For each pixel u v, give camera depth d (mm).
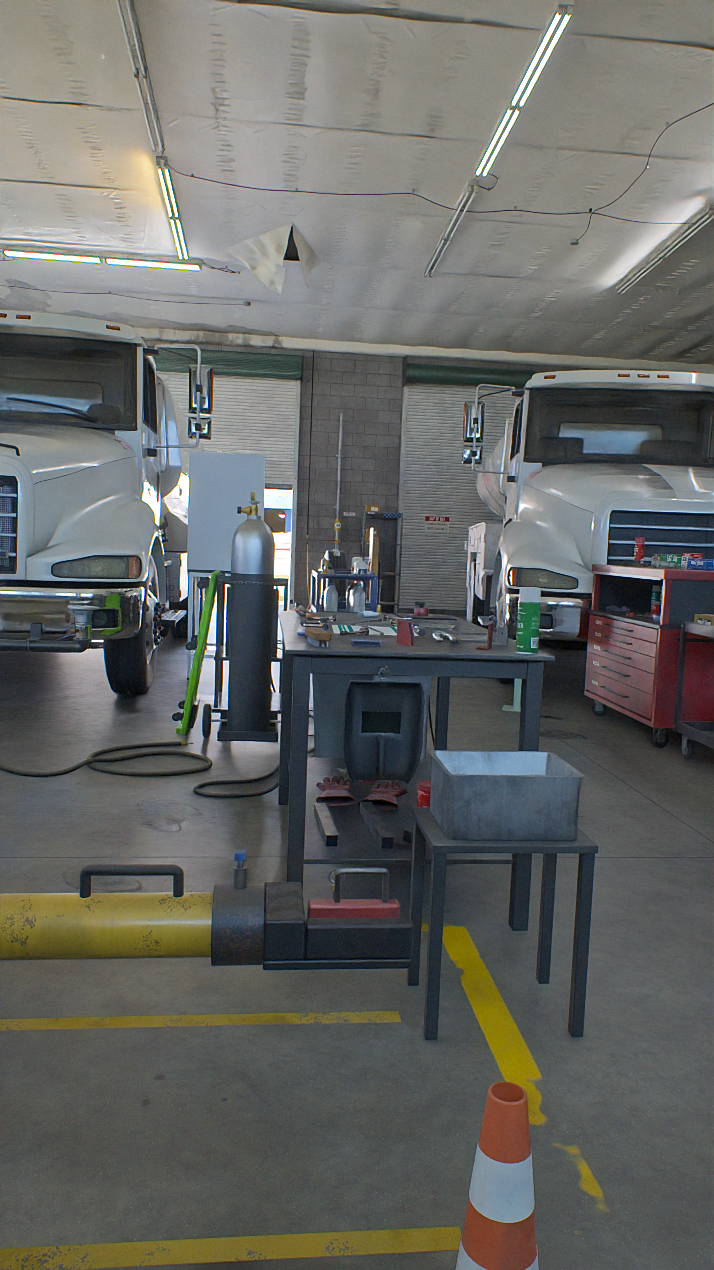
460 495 15172
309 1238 1511
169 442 8224
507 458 9511
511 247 10456
